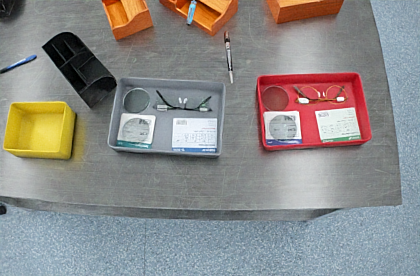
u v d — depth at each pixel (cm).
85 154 83.3
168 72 89.5
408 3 204.6
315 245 161.1
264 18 94.2
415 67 189.6
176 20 94.4
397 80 186.9
